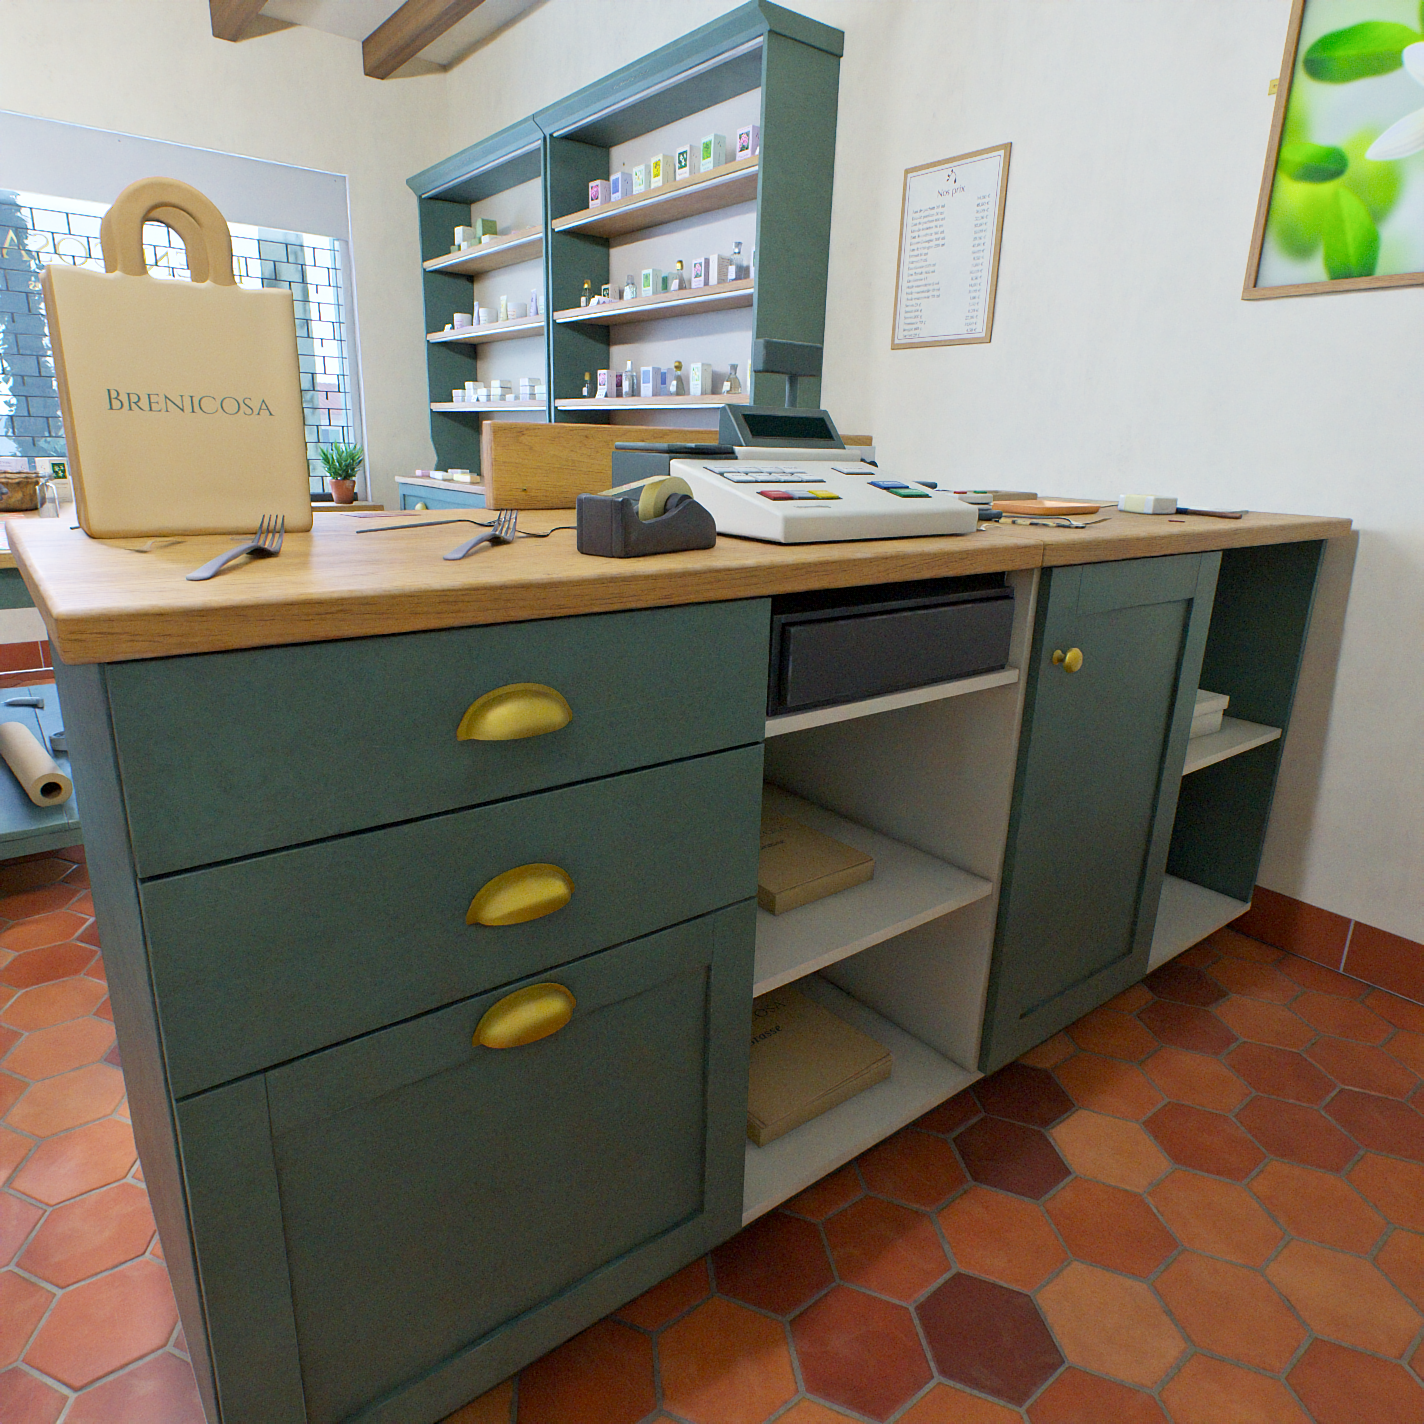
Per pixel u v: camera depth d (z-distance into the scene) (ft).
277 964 2.277
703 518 3.092
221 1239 2.356
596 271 11.673
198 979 2.169
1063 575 4.002
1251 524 5.011
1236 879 6.565
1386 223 5.538
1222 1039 5.603
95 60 11.969
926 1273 3.960
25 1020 5.449
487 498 4.455
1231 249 6.229
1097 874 4.924
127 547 2.746
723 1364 3.542
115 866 2.436
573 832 2.730
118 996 3.314
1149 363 6.762
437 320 14.526
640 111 10.073
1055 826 4.527
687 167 9.655
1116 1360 3.604
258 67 13.047
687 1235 3.495
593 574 2.529
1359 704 6.038
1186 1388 3.504
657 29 10.465
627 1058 3.120
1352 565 5.953
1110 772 4.744
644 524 2.865
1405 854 5.960
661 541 2.943
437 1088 2.681
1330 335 5.860
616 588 2.579
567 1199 3.103
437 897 2.504
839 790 5.114
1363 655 5.979
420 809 2.413
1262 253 6.072
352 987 2.414
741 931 3.279
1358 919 6.229
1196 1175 4.542
